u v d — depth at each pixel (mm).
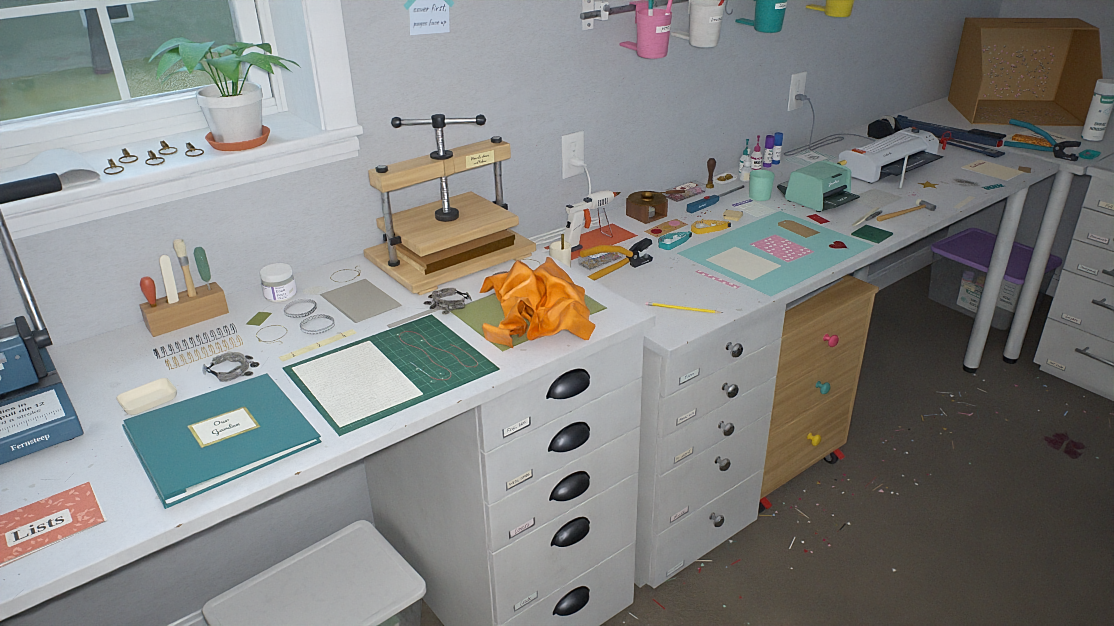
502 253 1798
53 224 1466
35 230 1452
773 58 2495
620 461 1761
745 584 2129
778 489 2431
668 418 1809
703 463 1972
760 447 2113
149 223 1571
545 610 1802
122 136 1651
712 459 1990
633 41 2132
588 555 1823
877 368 2960
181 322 1600
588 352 1534
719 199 2365
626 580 1961
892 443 2601
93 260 1535
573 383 1538
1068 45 3014
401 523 2015
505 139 2003
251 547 2005
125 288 1590
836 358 2253
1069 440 2597
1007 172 2496
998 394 2812
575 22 1997
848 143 2756
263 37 1747
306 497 2049
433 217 1800
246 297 1707
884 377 2911
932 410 2743
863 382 2888
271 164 1653
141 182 1508
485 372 1448
